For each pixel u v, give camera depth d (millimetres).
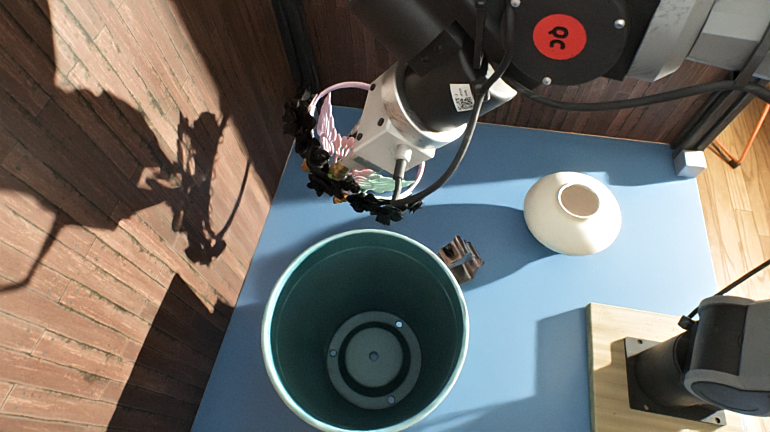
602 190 570
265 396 518
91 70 298
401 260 465
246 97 524
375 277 509
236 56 487
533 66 222
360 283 516
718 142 1556
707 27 181
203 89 432
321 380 492
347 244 448
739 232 1409
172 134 394
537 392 511
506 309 560
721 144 1550
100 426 356
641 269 580
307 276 451
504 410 502
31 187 266
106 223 330
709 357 379
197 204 450
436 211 634
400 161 307
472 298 568
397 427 348
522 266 588
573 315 553
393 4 239
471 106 271
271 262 603
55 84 273
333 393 495
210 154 462
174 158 401
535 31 207
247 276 594
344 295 520
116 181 334
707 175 1518
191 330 474
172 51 378
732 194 1478
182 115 404
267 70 571
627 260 587
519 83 249
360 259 478
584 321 549
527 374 521
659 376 453
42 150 270
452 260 510
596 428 477
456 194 647
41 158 270
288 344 446
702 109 603
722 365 369
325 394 475
